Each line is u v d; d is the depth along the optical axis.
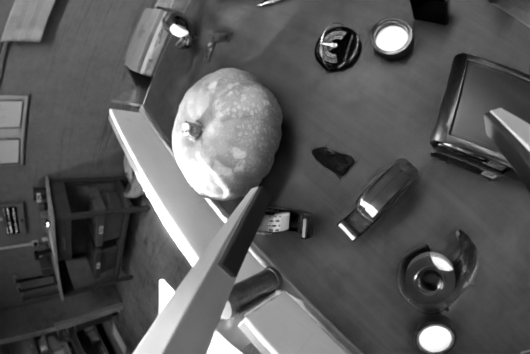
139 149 0.412
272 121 0.282
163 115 0.496
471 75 0.183
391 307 0.274
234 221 0.070
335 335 0.321
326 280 0.318
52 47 0.961
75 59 1.172
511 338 0.196
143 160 0.394
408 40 0.224
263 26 0.341
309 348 0.276
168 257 1.980
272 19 0.331
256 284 0.315
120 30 1.297
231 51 0.378
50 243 1.581
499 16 0.176
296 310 0.321
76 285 2.437
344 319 0.308
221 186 0.292
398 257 0.268
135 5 1.240
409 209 0.259
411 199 0.257
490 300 0.213
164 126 0.495
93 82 1.404
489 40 0.190
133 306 2.653
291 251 0.343
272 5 0.329
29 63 0.874
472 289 0.225
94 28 1.132
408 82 0.246
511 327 0.198
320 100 0.303
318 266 0.323
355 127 0.283
